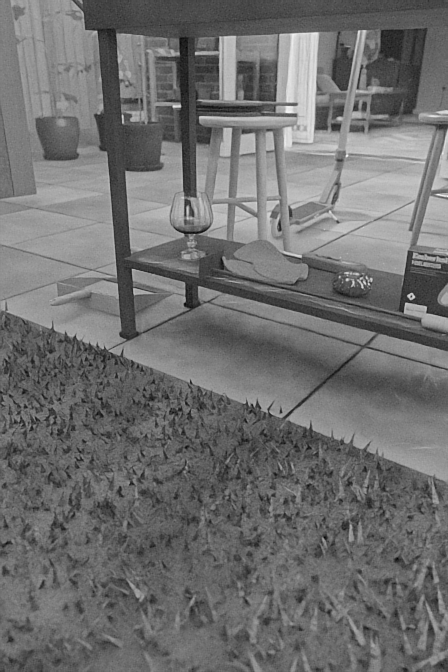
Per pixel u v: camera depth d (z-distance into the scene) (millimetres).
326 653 582
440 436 938
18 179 2604
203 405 1016
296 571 679
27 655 578
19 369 1146
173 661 557
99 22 1011
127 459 876
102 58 1041
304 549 711
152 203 2690
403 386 1091
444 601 641
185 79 1226
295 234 2162
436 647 581
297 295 998
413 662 574
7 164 2547
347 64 7973
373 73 8301
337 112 7037
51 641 581
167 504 785
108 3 984
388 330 880
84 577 669
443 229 2250
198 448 904
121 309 1258
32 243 2017
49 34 4464
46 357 1196
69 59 4668
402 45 9004
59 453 890
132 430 949
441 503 790
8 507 777
